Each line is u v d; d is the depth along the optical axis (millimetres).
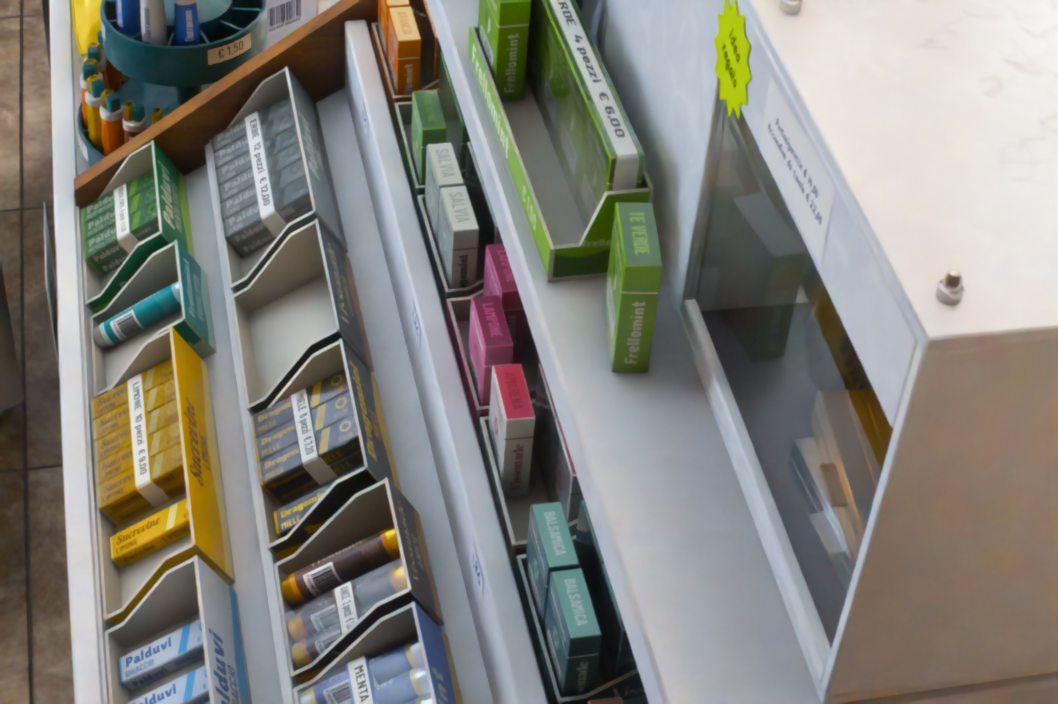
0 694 2367
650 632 711
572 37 899
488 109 956
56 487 2644
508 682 935
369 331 1220
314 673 1045
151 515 1202
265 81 1379
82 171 1540
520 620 954
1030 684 701
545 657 937
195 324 1265
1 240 3048
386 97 1324
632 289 785
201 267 1348
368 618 1021
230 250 1316
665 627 713
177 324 1255
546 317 843
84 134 1507
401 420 1155
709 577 733
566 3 922
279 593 1087
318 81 1399
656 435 791
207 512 1144
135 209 1386
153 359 1257
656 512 758
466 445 1046
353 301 1227
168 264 1325
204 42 1436
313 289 1270
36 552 2551
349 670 1019
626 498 763
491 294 1109
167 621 1127
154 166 1374
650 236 792
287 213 1308
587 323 842
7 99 3348
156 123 1412
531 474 1056
